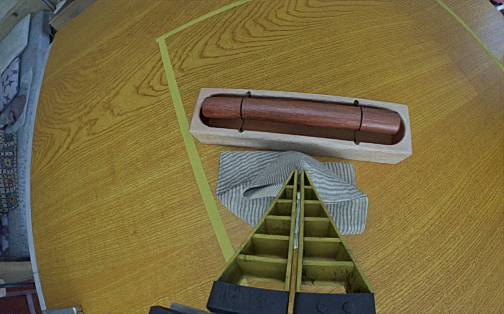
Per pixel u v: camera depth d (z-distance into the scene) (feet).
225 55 1.132
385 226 0.731
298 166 0.531
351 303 0.223
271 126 0.915
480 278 0.550
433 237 0.671
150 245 0.863
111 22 1.544
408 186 0.760
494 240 0.583
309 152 0.836
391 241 0.707
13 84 3.269
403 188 0.762
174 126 1.037
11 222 2.304
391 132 0.671
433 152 0.778
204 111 0.808
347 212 0.739
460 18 0.978
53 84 1.449
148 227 0.892
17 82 3.371
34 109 1.429
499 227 0.593
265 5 1.228
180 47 1.223
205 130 0.827
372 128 0.680
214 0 1.338
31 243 0.992
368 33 1.033
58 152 1.160
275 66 1.050
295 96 0.809
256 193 0.633
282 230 0.394
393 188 0.771
